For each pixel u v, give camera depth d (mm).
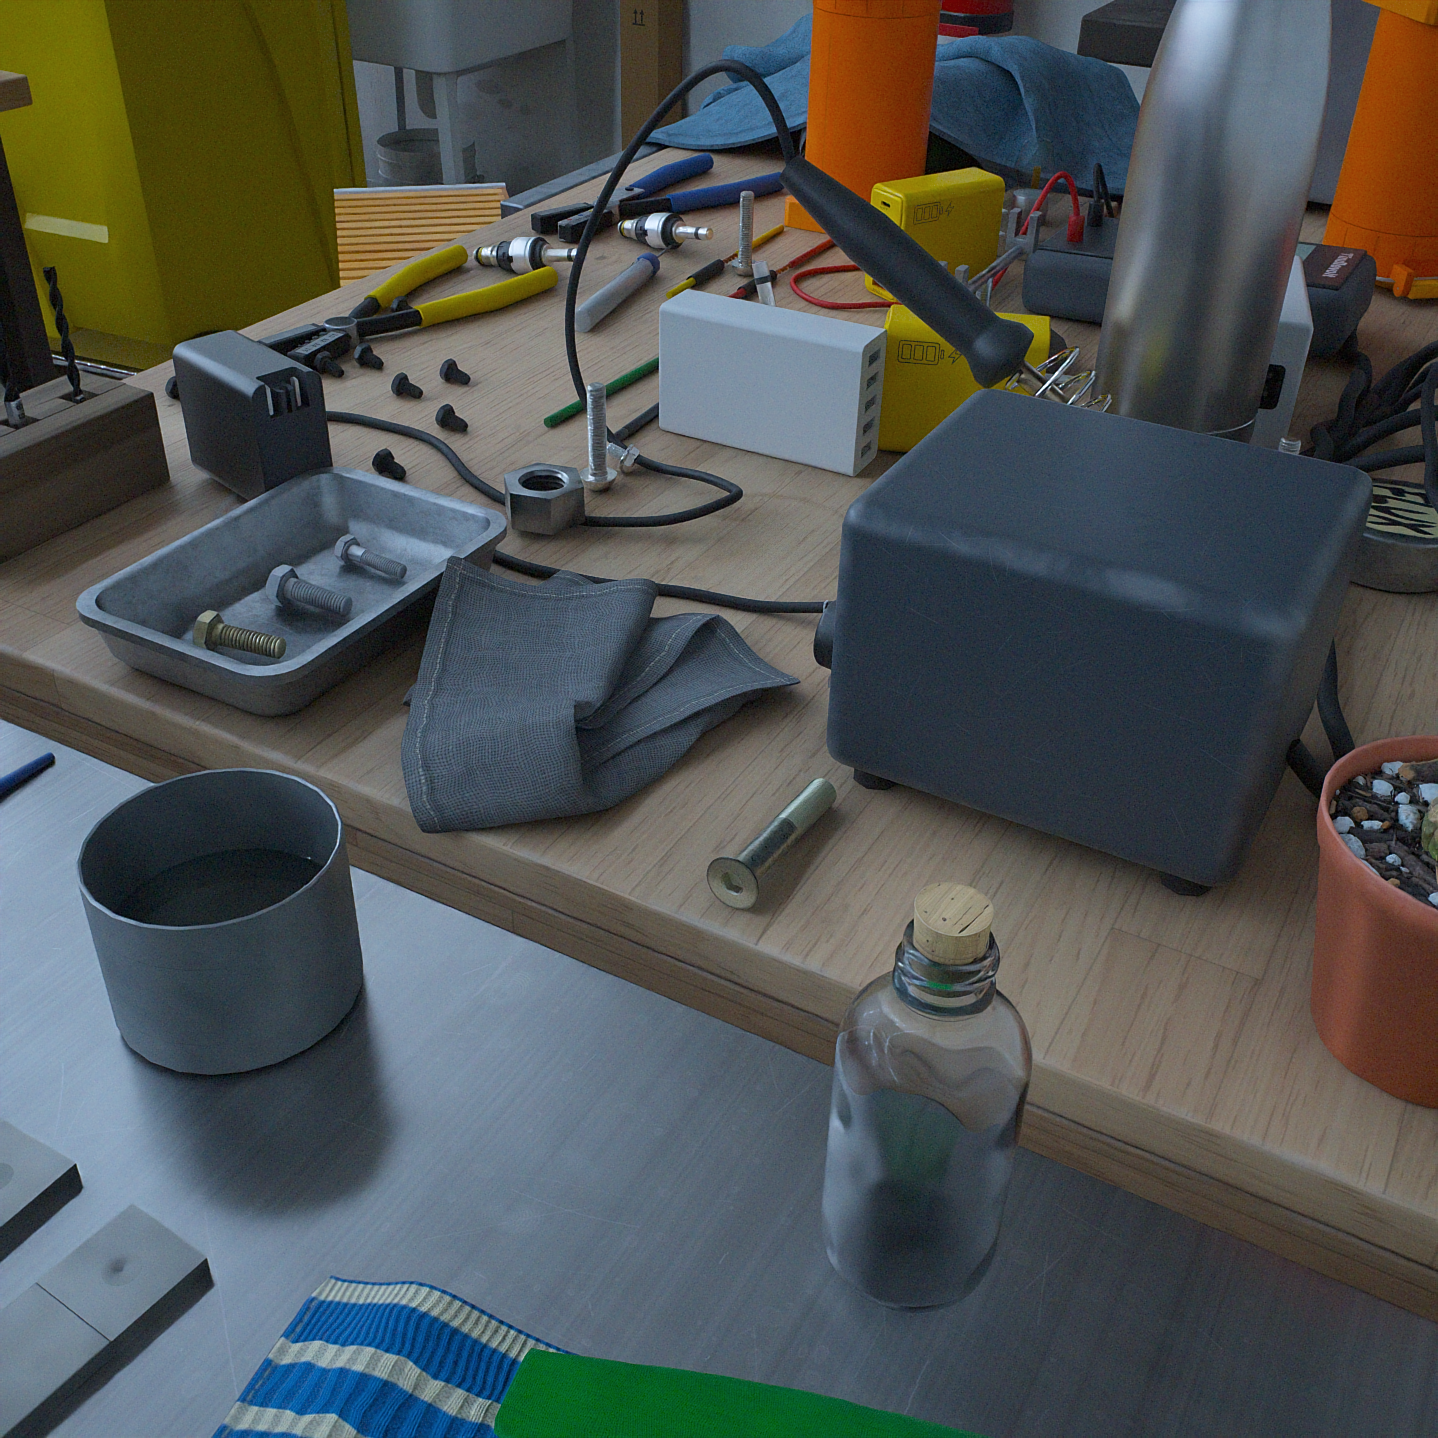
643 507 657
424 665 527
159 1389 322
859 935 440
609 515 650
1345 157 893
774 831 460
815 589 602
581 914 467
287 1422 308
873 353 676
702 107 1216
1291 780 506
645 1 3191
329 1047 401
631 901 453
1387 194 870
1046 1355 333
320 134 2835
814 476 685
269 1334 333
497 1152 374
